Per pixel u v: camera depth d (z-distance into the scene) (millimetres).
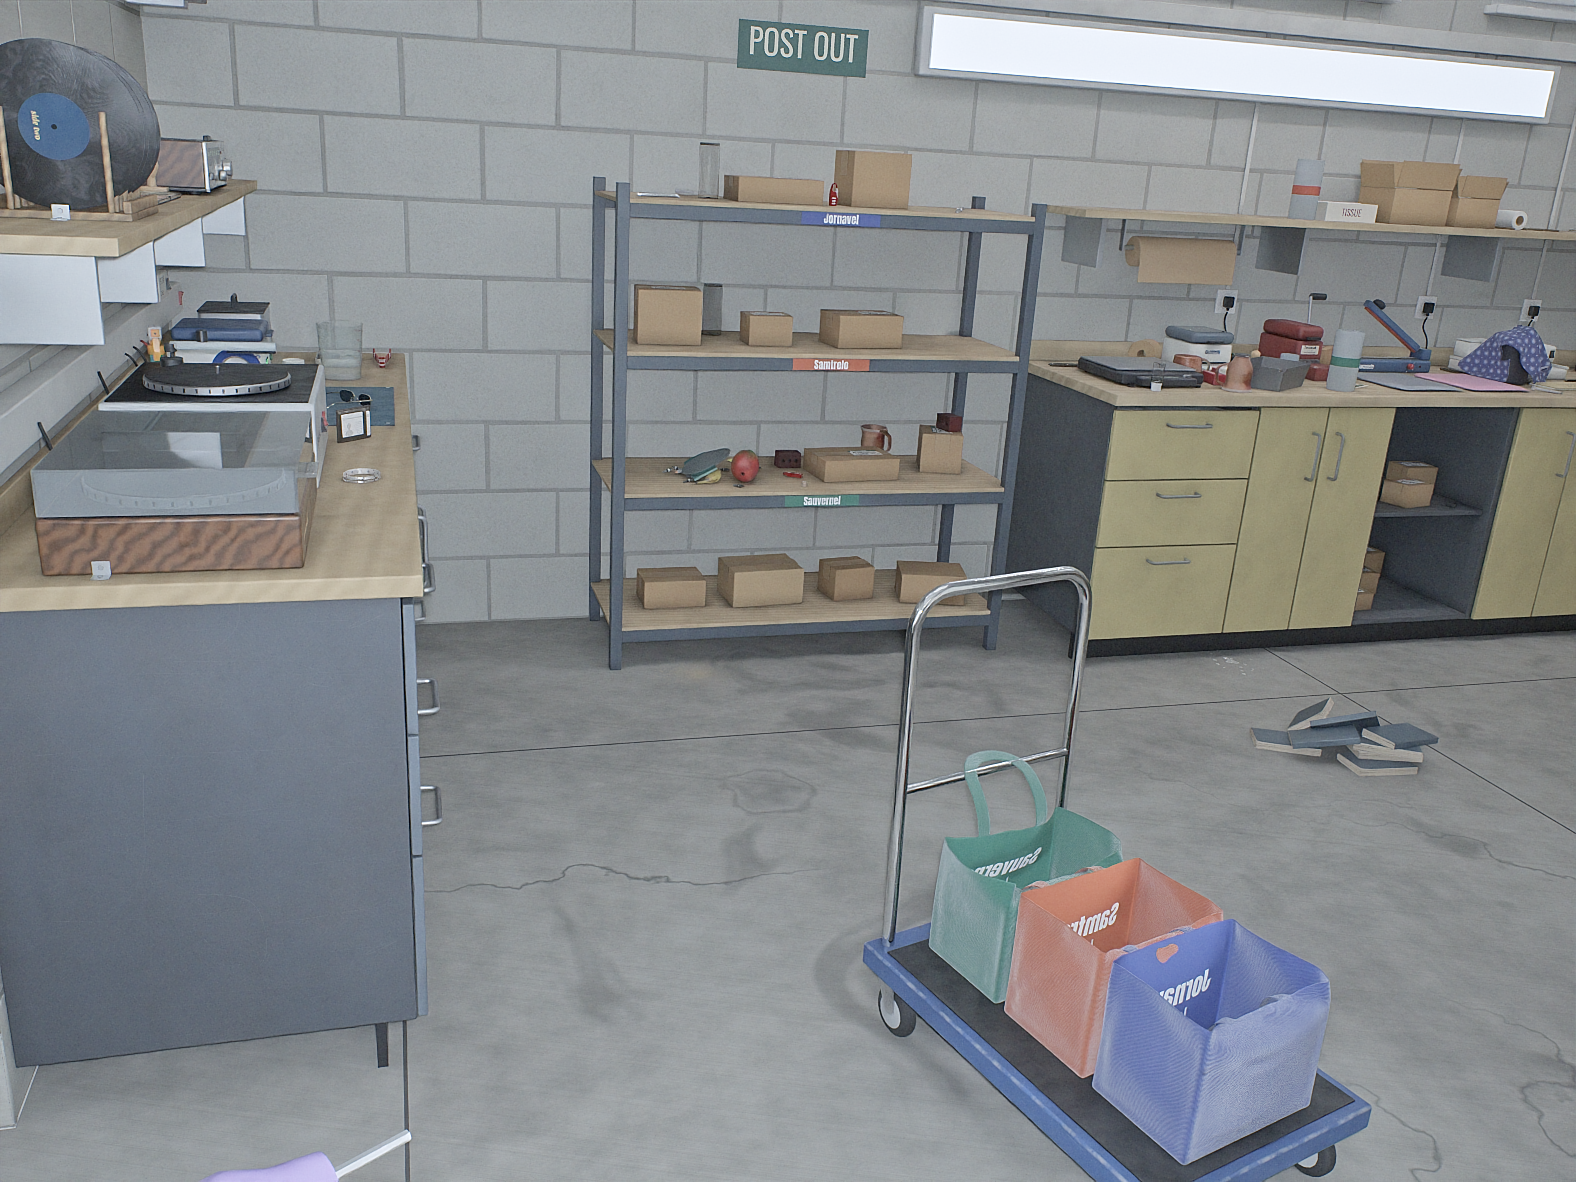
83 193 2048
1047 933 2138
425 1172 2055
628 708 3778
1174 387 4200
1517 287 5097
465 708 3715
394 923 2196
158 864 2051
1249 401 4134
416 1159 2079
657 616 4117
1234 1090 1917
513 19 3818
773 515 4545
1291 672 4359
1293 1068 1988
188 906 2087
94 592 1885
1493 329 5130
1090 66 4283
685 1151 2129
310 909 2146
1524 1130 2291
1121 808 3361
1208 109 4505
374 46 3742
